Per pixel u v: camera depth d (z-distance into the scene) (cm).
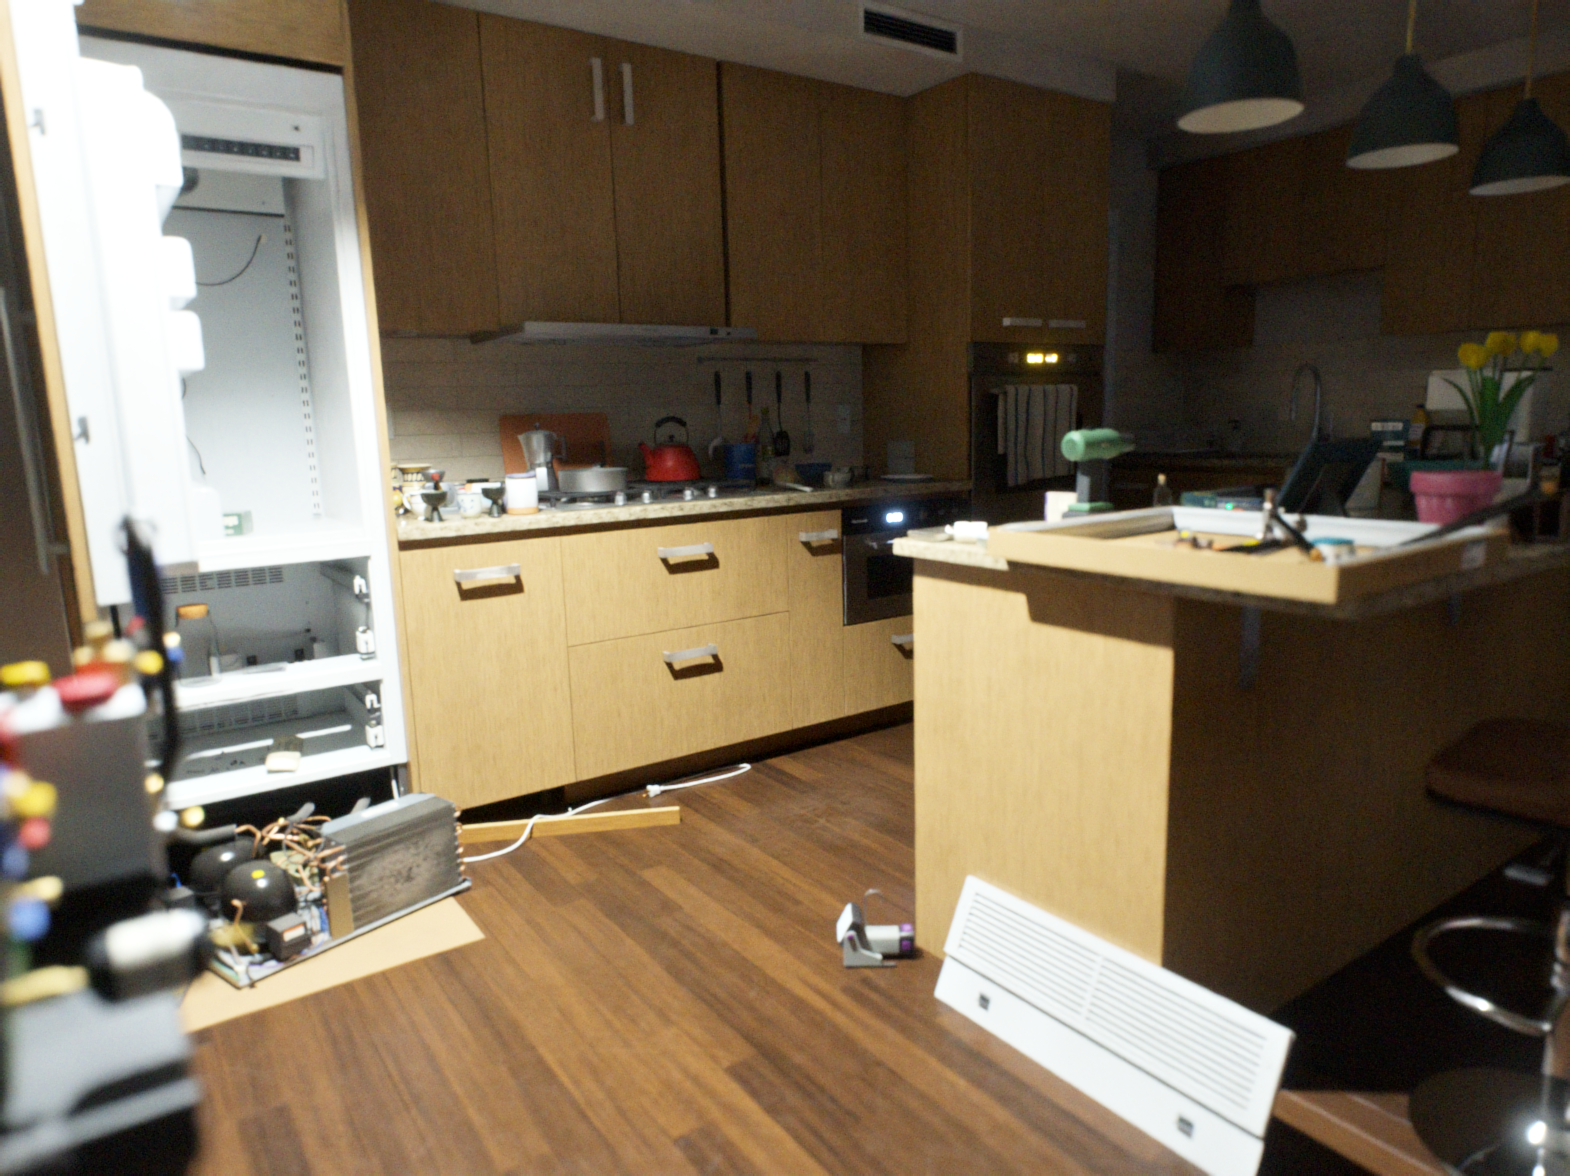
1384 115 214.4
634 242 332.3
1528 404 273.7
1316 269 464.3
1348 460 221.1
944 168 377.4
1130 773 174.9
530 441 323.0
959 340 381.7
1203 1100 161.2
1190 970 180.3
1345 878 210.3
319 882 244.1
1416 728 220.8
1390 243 437.7
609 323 330.8
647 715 318.1
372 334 258.4
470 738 286.3
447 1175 162.5
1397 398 470.4
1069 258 402.3
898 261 396.4
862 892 253.9
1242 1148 156.0
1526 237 397.5
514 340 330.0
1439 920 173.7
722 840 287.2
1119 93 439.2
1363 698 205.0
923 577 212.0
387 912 243.7
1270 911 194.1
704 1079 184.2
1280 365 513.4
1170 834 171.4
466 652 282.6
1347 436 490.8
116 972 60.6
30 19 158.8
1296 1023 195.8
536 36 306.0
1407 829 224.5
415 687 275.7
